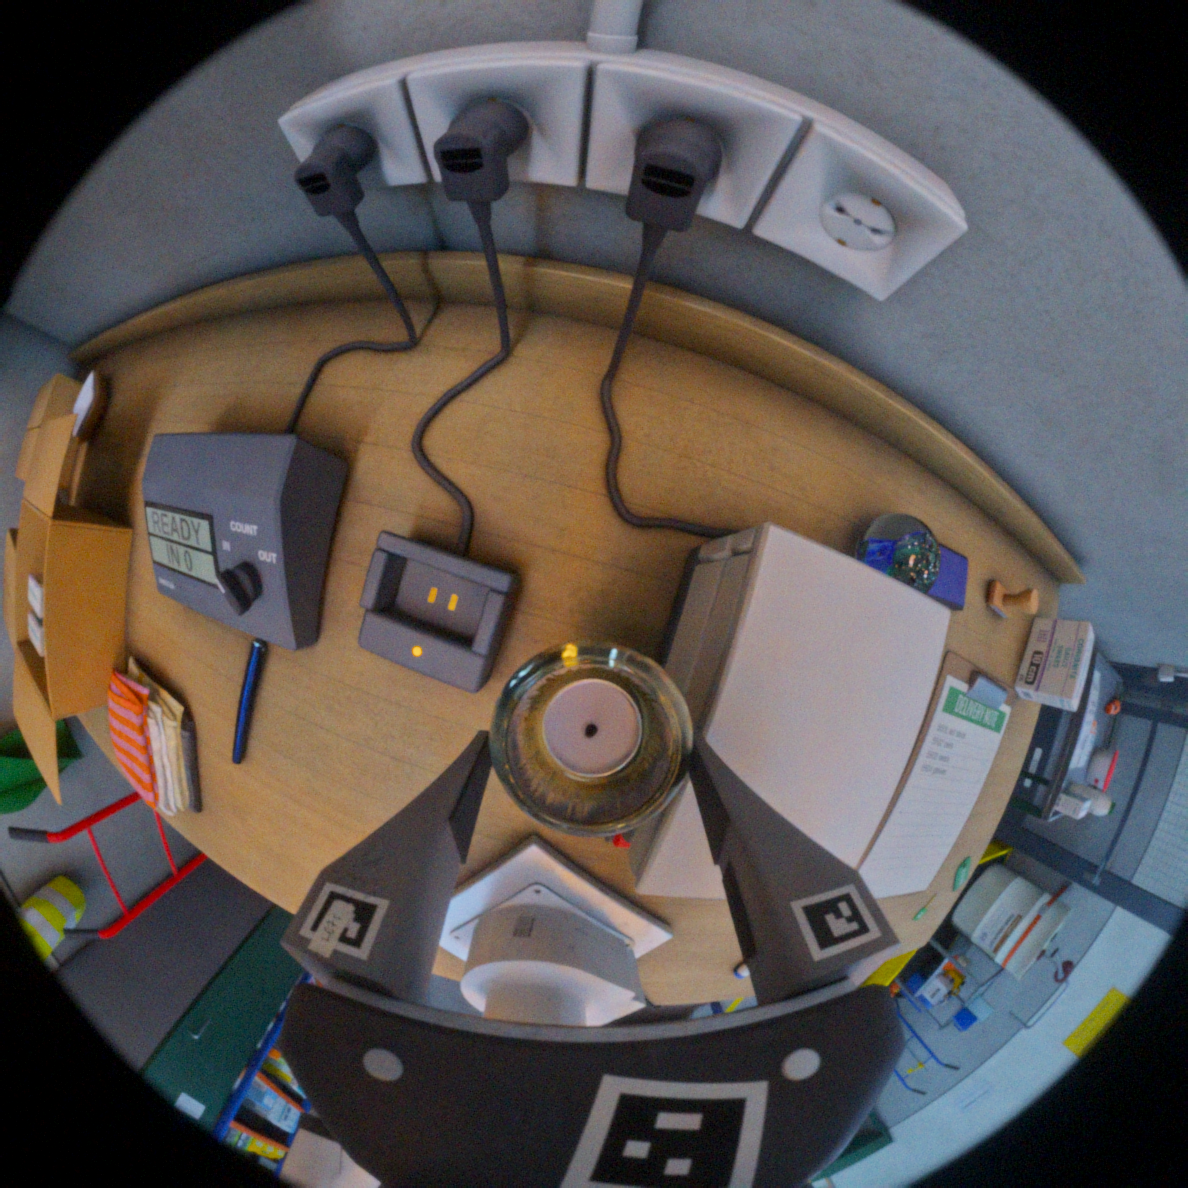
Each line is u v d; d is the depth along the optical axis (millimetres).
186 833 261
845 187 85
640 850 192
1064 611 502
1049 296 74
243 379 264
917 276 142
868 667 181
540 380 290
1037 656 319
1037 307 90
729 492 303
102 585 204
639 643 300
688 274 237
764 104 57
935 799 328
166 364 244
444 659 250
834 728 180
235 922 672
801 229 123
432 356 282
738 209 125
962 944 1191
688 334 275
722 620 196
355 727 284
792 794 179
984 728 333
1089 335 66
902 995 1243
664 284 256
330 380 275
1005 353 147
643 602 300
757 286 226
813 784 180
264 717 276
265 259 204
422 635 249
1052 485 232
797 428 307
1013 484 284
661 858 174
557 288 250
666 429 298
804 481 308
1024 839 1132
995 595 318
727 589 201
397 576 262
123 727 197
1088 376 93
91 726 235
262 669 276
